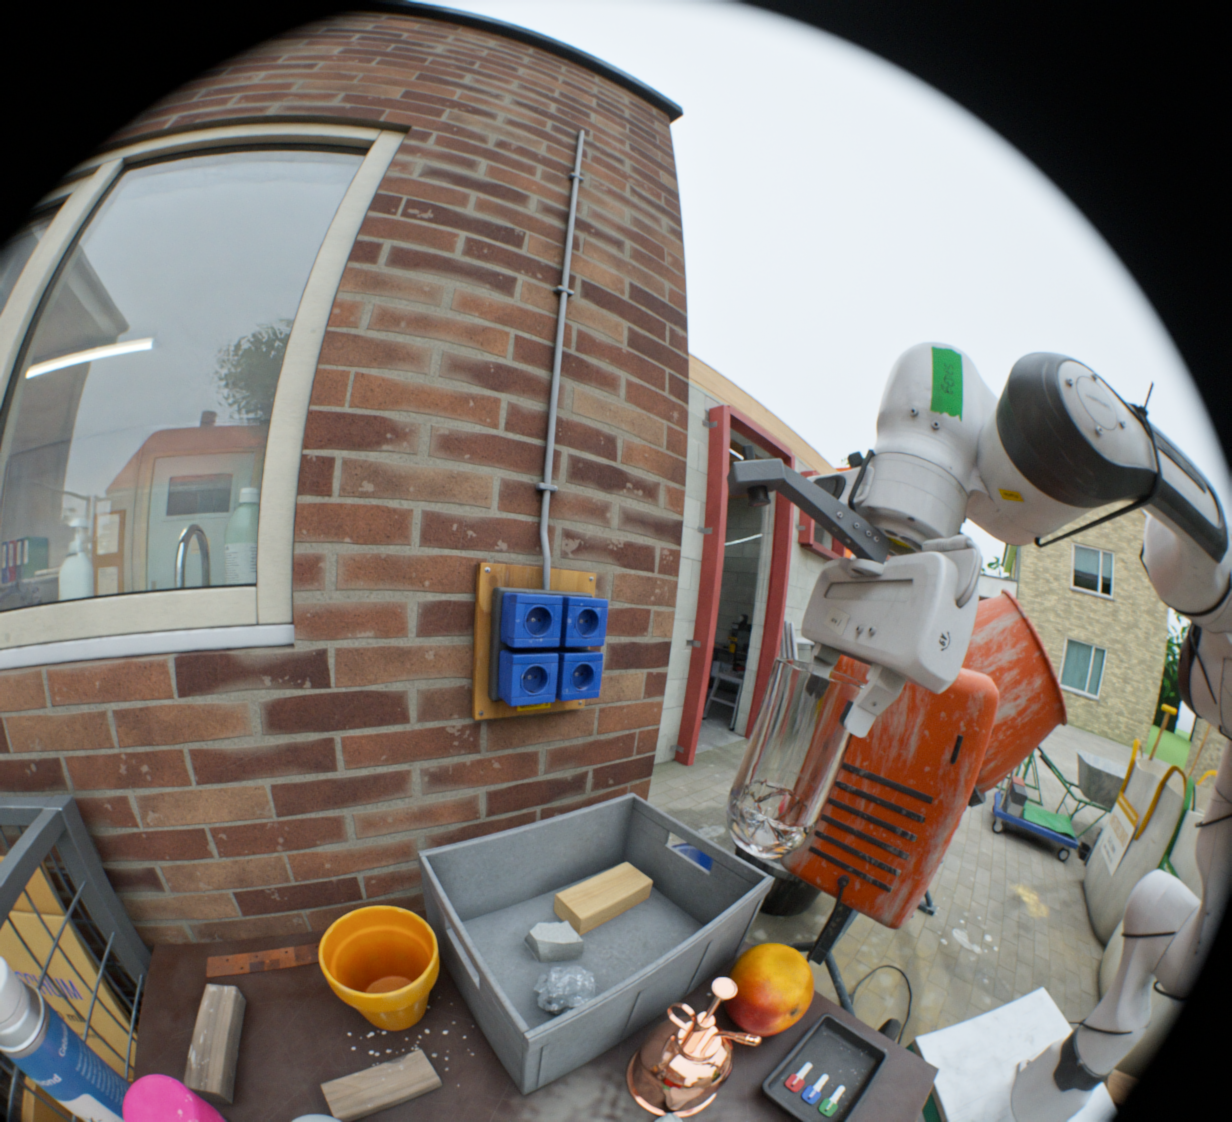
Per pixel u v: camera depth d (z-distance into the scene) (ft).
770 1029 1.065
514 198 1.196
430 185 0.967
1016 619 1.820
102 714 0.995
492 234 1.255
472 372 1.503
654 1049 0.993
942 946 2.950
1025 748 1.799
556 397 1.707
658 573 2.383
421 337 1.329
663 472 2.218
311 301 1.055
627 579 2.266
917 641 0.497
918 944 3.134
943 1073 0.698
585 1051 1.067
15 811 0.597
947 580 0.460
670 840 5.951
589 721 2.373
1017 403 0.279
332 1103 0.747
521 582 1.870
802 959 1.244
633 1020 1.189
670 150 1.389
